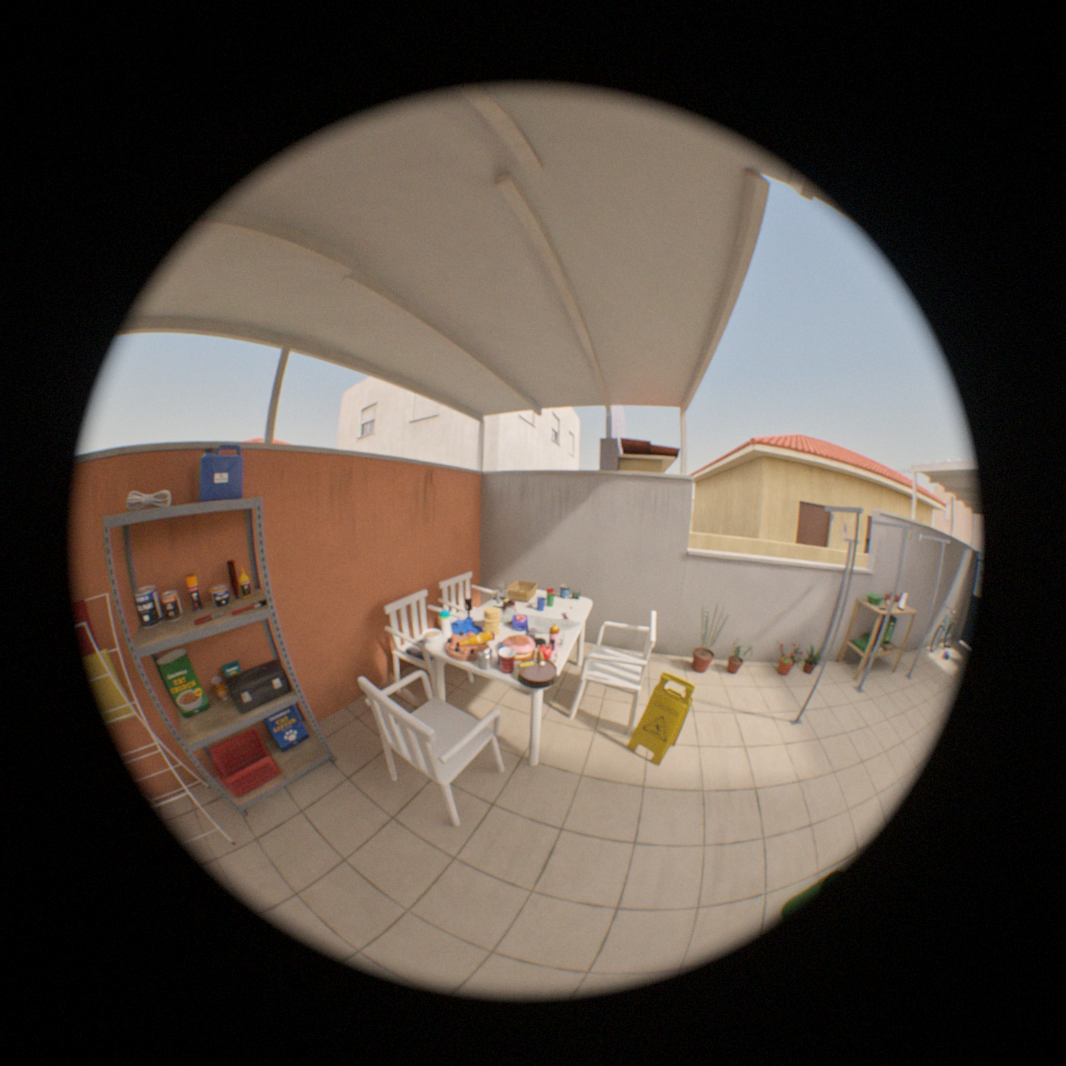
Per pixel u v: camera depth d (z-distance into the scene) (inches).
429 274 30.07
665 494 91.02
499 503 120.35
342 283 25.80
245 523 35.29
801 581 68.89
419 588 91.09
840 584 58.45
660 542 94.18
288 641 45.14
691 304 31.83
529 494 113.79
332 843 17.74
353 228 14.11
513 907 13.68
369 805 30.77
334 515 57.73
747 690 64.71
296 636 47.45
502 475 117.84
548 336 53.97
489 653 51.47
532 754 49.11
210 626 20.27
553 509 110.31
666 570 94.40
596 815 34.35
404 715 29.88
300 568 49.34
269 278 14.90
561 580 113.06
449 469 100.35
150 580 12.78
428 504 91.83
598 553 104.98
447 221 18.19
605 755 51.56
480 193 13.44
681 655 94.68
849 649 53.96
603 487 100.59
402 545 82.06
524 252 26.44
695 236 15.24
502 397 98.44
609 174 8.69
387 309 38.03
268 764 25.88
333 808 26.24
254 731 29.00
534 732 48.38
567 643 60.82
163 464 14.36
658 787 38.75
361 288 27.02
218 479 23.70
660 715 48.82
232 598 30.87
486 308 42.73
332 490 56.22
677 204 10.51
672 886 12.78
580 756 52.00
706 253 17.74
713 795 31.43
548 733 60.61
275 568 42.94
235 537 33.17
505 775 46.23
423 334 50.66
